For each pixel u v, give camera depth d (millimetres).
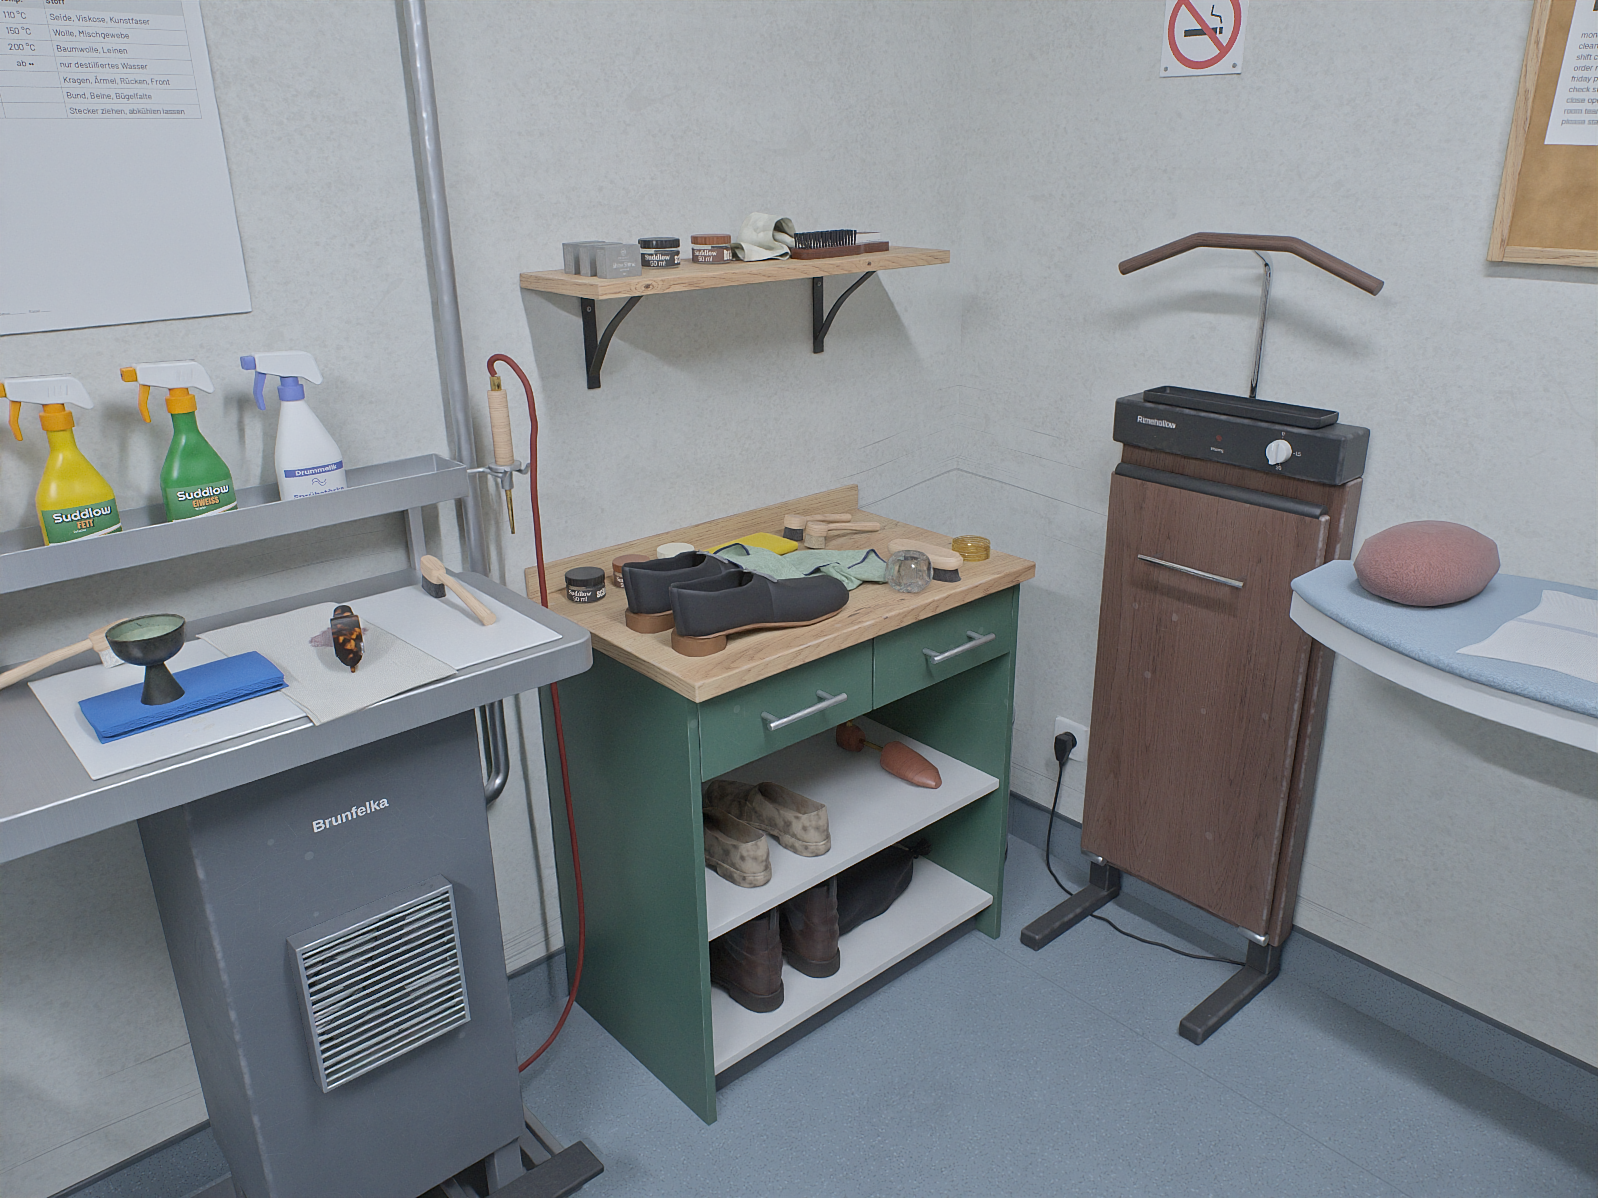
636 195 1895
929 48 2227
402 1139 1570
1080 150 2174
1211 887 2209
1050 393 2357
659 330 1990
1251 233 1973
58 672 1393
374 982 1453
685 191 1953
